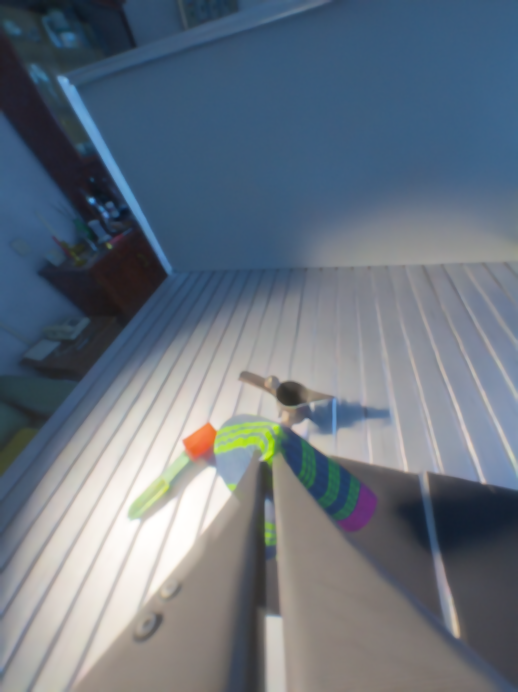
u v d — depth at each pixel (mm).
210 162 646
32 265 1427
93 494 441
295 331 654
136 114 596
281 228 752
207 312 768
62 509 432
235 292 820
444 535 322
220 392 562
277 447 92
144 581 346
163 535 380
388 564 310
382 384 493
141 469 469
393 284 706
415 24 411
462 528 323
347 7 412
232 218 760
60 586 358
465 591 286
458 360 501
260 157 613
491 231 636
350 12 415
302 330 640
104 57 1660
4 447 1052
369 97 490
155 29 1710
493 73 434
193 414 521
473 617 272
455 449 392
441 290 654
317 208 682
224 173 661
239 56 483
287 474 69
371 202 641
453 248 691
